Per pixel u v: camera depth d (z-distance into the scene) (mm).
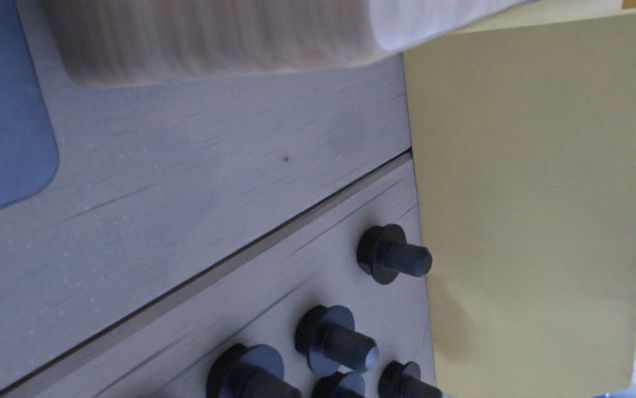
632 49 110
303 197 123
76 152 77
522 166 140
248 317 112
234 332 109
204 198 98
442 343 196
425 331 193
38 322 75
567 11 139
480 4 53
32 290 74
